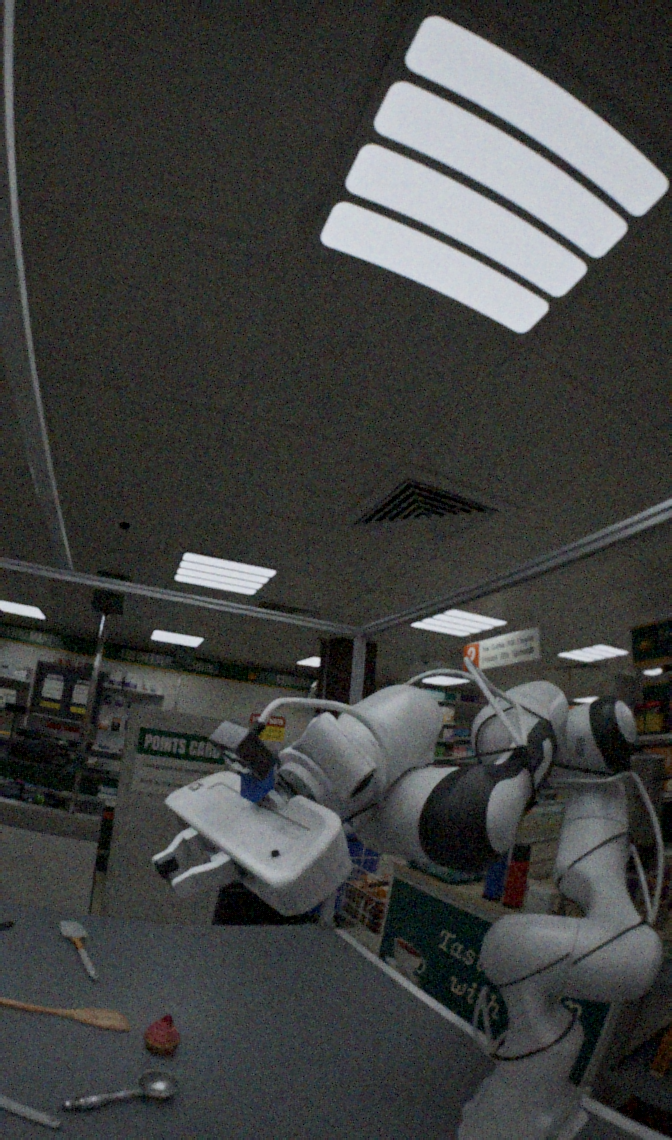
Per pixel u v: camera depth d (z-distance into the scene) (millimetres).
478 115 391
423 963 1403
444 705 6443
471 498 1529
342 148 528
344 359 1049
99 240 784
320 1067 516
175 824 415
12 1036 499
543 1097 255
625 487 1208
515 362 903
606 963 300
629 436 984
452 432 1225
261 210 686
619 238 487
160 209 704
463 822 312
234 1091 453
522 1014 339
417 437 1288
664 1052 395
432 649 3981
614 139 315
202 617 3968
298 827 316
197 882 306
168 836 2317
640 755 918
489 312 785
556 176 437
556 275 632
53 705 5283
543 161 421
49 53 371
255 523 2065
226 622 4015
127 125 524
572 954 337
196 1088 454
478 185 518
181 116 505
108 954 881
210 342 1066
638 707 1946
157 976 815
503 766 353
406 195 584
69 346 1118
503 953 399
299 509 1875
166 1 294
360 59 360
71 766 3899
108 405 1368
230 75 423
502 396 1027
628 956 288
